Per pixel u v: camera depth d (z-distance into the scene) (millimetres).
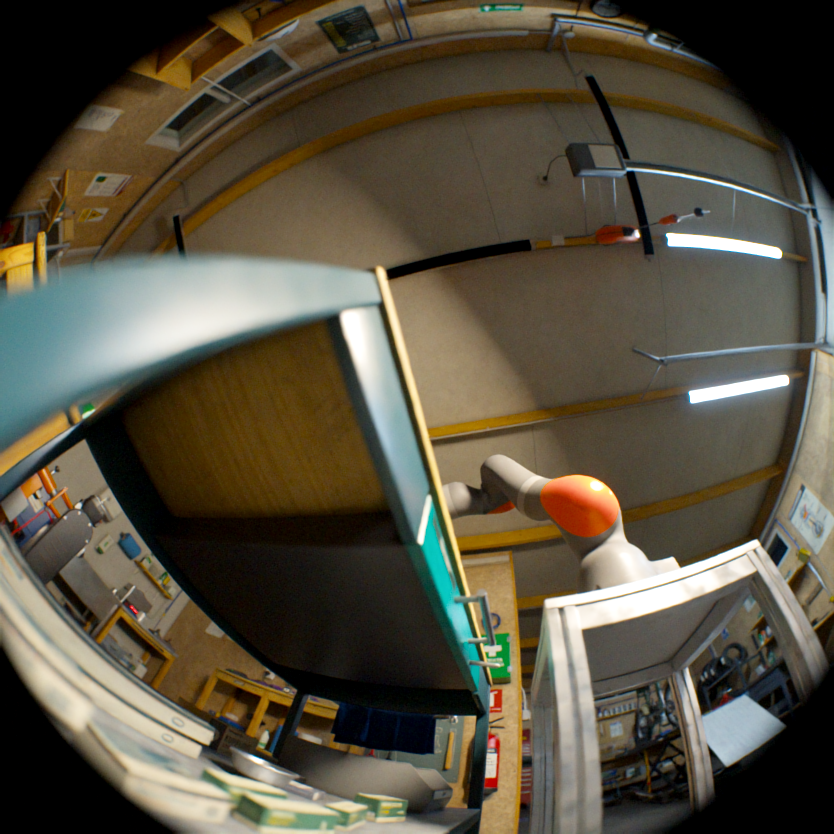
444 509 342
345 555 287
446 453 2492
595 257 1662
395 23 626
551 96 1070
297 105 1312
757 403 1781
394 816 154
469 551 2959
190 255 1964
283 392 300
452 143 1443
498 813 707
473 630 452
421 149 1489
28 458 174
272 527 338
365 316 215
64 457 1571
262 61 885
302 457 333
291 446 329
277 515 386
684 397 1792
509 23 614
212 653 2031
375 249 1865
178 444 363
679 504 2265
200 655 1993
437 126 1386
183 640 2152
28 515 870
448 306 1987
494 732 1245
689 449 2132
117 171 888
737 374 1739
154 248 1931
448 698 574
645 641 367
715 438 2033
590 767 134
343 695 617
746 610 2152
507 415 2268
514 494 920
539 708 442
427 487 315
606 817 693
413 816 190
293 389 297
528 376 2120
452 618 327
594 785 114
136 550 2121
